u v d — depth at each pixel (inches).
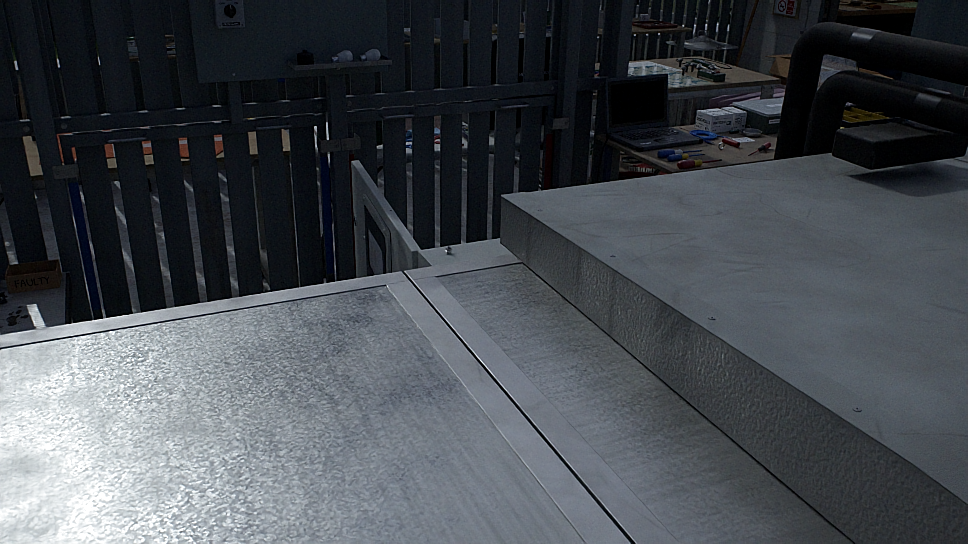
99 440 37.19
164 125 114.49
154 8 108.25
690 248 48.19
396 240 67.07
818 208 55.08
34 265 108.92
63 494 33.87
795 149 74.30
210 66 109.64
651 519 33.07
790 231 50.93
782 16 267.13
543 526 32.70
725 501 34.25
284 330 46.72
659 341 42.28
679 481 35.36
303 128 122.21
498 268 54.94
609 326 46.62
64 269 112.70
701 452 37.23
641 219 52.86
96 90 214.93
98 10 105.76
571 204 55.61
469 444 37.44
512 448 37.16
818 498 33.54
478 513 33.31
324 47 114.67
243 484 34.65
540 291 51.91
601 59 138.13
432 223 136.94
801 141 74.07
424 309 49.21
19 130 106.27
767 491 34.88
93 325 46.66
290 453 36.60
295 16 111.56
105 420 38.58
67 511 32.96
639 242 49.05
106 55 108.08
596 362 44.19
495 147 136.37
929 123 61.31
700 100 260.66
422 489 34.57
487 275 53.91
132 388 41.07
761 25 277.33
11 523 32.28
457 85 129.42
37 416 38.77
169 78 112.22
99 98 215.93
